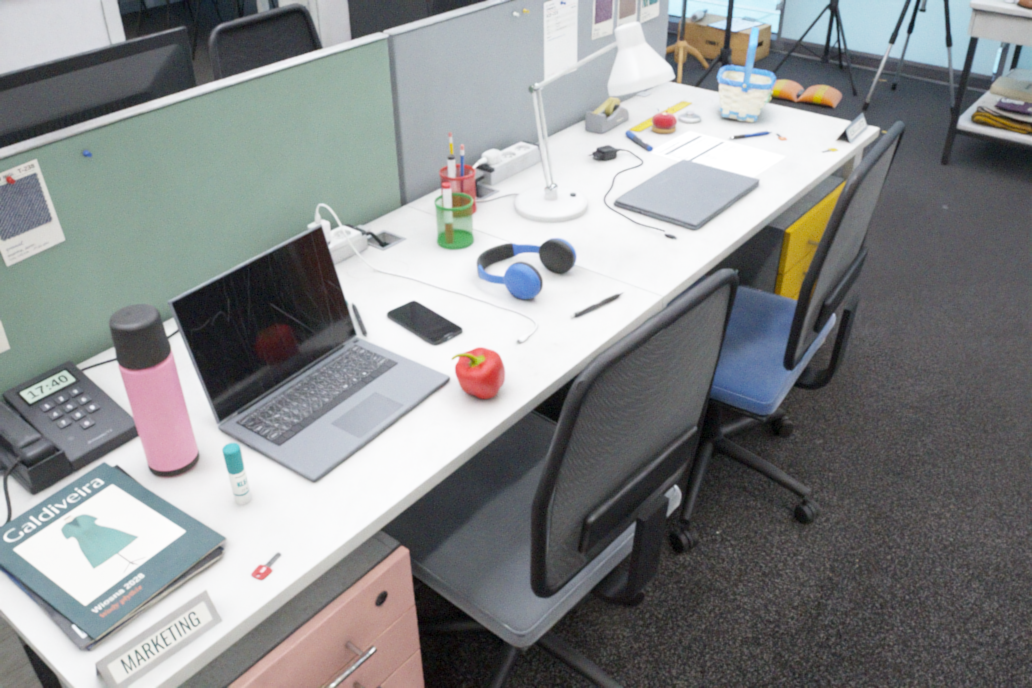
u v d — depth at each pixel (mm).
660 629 2020
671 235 1989
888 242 3578
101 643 1098
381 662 1467
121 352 1234
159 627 1076
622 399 1263
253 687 1229
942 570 2146
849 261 2095
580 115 2615
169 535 1231
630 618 2047
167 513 1267
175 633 1087
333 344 1609
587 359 1620
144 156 1581
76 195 1505
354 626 1372
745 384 2006
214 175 1710
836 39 5536
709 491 2394
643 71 1771
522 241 1988
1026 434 2567
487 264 1886
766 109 2697
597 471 1330
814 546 2222
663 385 1353
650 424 1397
